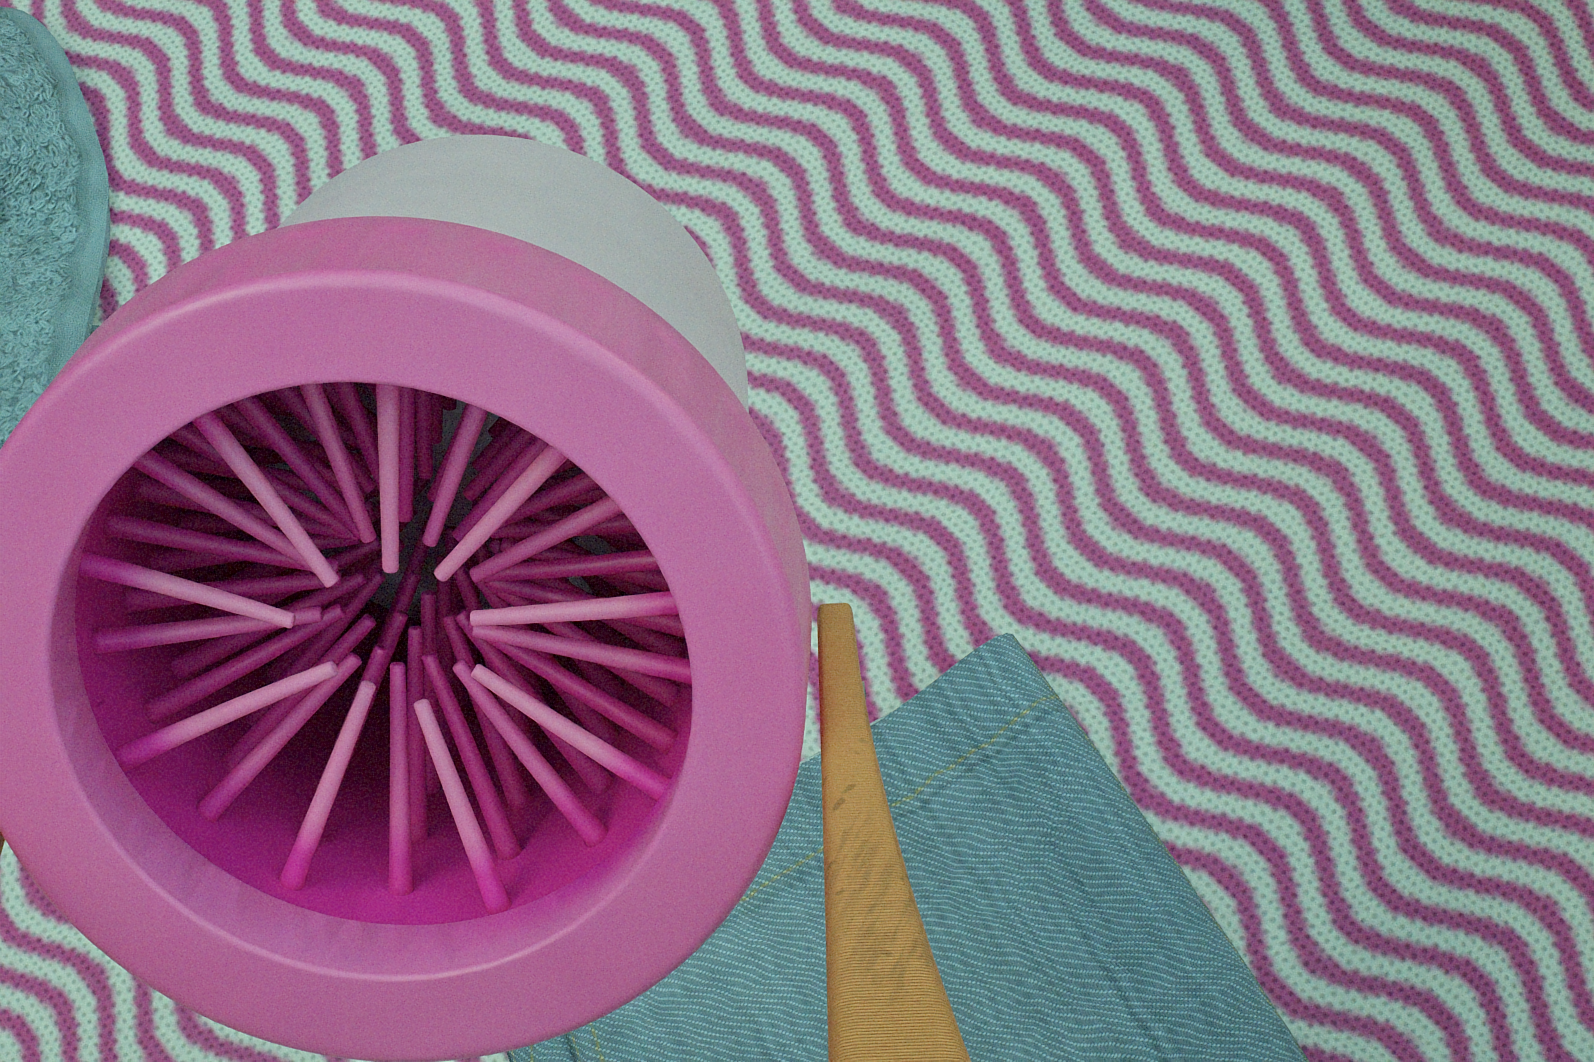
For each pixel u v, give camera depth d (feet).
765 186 2.295
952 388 2.160
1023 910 1.920
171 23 2.537
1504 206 2.120
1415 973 1.845
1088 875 1.911
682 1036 1.936
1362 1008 1.842
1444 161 2.153
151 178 2.453
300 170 2.418
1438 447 2.034
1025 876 1.930
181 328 0.890
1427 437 2.041
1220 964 1.853
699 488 0.881
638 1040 1.942
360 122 2.428
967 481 2.117
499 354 0.877
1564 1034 1.797
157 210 2.433
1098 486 2.088
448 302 0.875
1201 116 2.228
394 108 2.427
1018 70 2.292
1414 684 1.948
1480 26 2.206
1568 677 1.921
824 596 2.098
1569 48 2.176
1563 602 1.950
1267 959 1.876
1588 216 2.098
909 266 2.224
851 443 2.157
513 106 2.397
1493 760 1.905
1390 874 1.884
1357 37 2.229
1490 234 2.111
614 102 2.374
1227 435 2.082
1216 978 1.848
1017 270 2.198
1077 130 2.250
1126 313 2.155
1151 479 2.080
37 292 2.347
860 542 2.113
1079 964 1.890
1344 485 2.038
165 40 2.529
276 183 2.417
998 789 1.962
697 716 0.904
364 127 2.425
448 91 2.422
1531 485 2.001
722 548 0.886
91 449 0.907
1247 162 2.196
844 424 2.167
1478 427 2.034
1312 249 2.143
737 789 0.910
